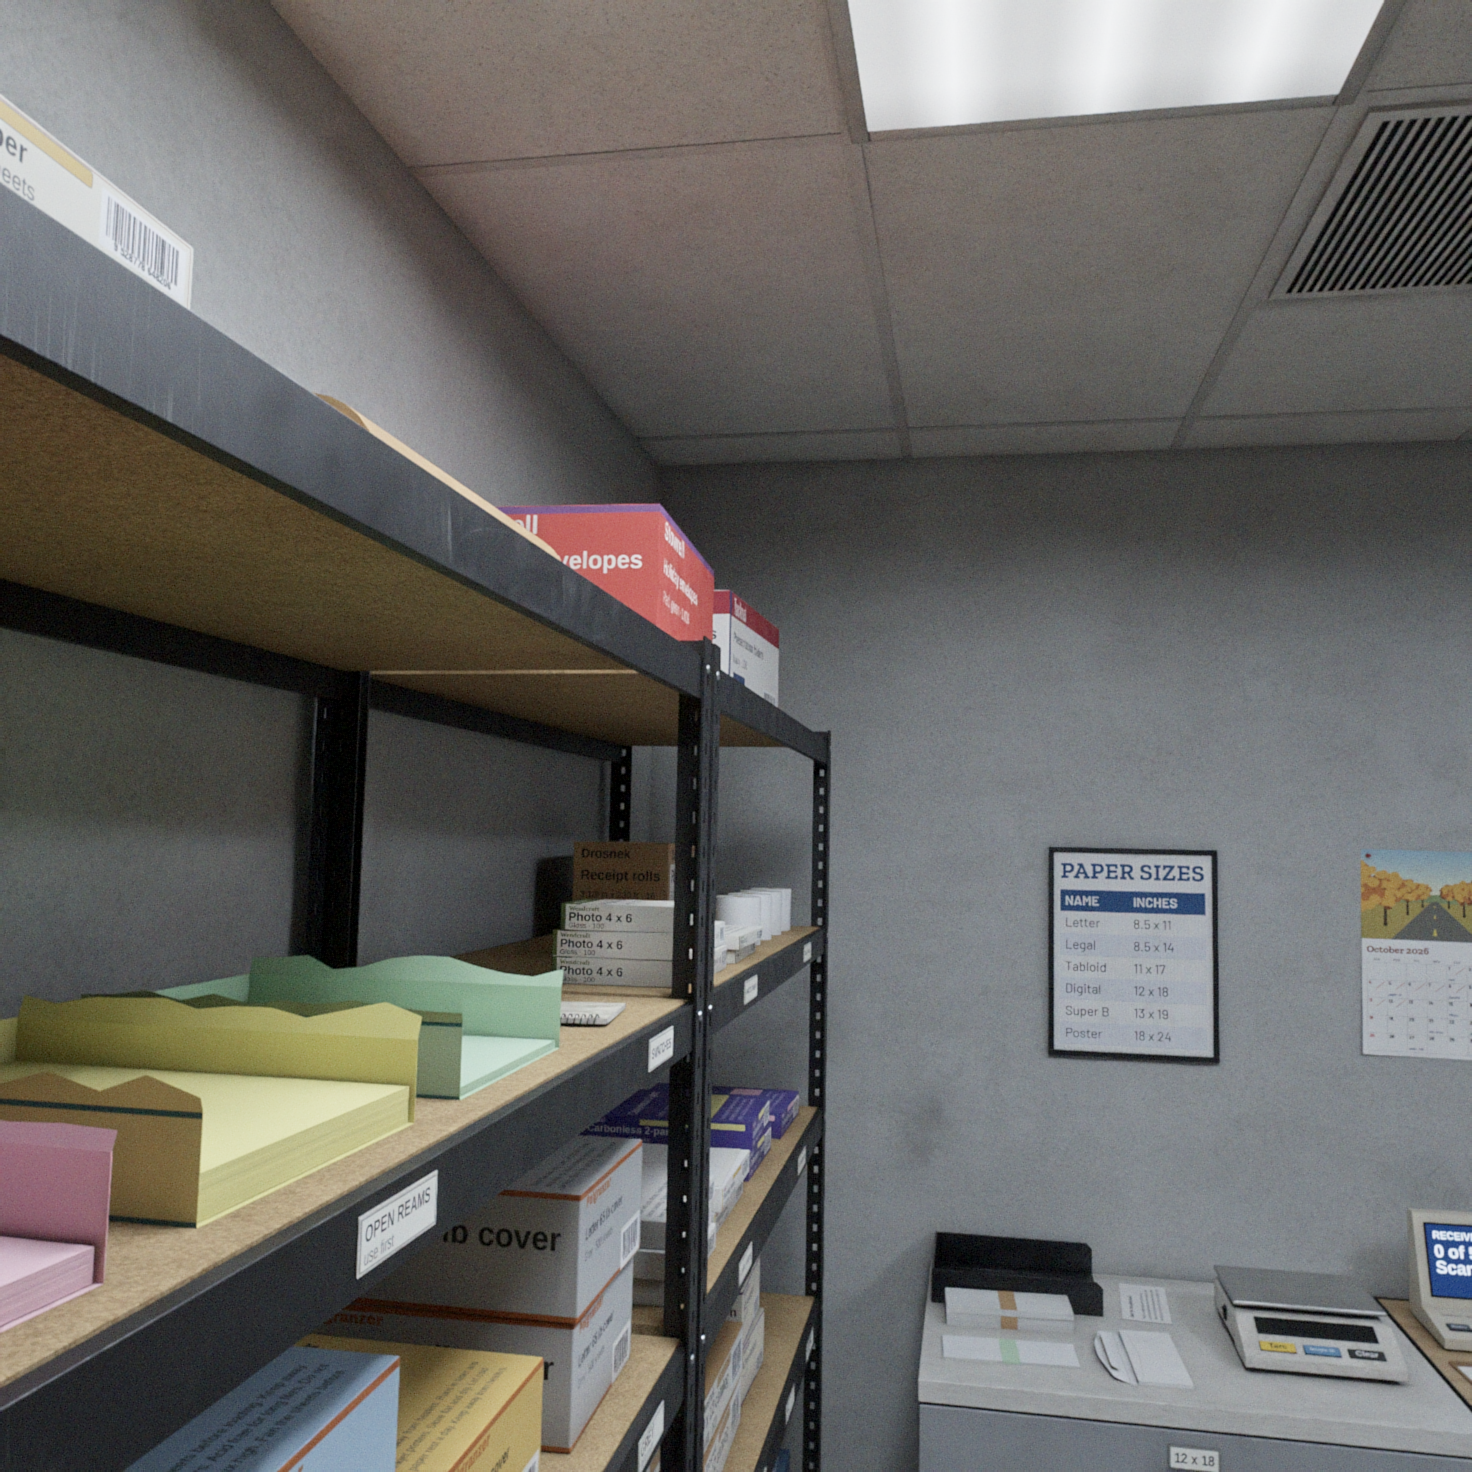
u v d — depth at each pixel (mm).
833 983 3014
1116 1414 2200
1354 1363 2292
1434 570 2852
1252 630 2912
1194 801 2902
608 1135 2073
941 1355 2370
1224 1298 2519
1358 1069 2791
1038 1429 2219
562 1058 1037
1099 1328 2519
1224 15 1402
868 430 2884
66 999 1121
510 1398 987
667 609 1613
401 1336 1161
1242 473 2946
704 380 2594
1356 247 1959
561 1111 949
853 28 1439
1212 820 2891
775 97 1596
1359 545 2886
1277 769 2876
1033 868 2953
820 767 2669
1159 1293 2719
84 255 438
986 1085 2930
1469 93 1553
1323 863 2841
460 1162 763
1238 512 2940
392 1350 1069
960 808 2996
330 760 1530
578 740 2442
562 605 945
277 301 1453
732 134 1682
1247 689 2902
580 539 1576
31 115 1074
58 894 1110
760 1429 1993
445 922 1922
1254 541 2928
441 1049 873
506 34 1481
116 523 803
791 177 1789
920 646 3046
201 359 504
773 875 3062
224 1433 680
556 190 1839
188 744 1292
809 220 1912
